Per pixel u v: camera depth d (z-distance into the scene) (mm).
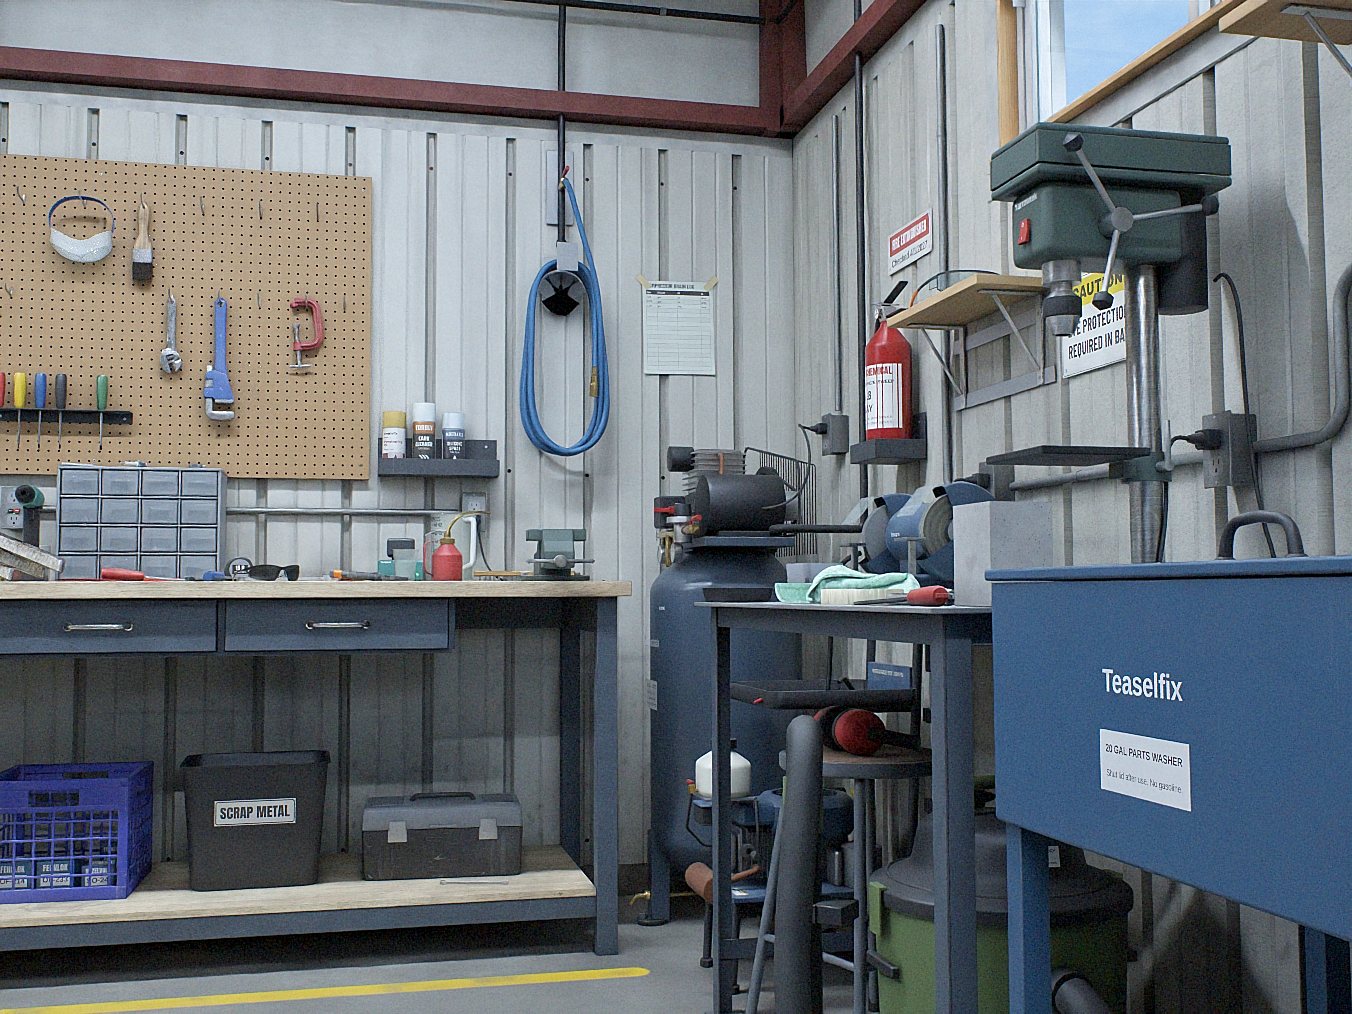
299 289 3763
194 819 3222
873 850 2764
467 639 3832
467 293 3893
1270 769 1117
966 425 2949
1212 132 2131
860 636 2011
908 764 2464
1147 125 2286
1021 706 1533
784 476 4073
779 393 4087
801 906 2092
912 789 3018
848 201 3670
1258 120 2005
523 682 3860
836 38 3812
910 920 1976
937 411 3096
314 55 3850
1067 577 1431
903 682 3087
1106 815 1358
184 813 3635
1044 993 1551
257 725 3709
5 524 3535
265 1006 2854
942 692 1719
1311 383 1888
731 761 3005
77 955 3264
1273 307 1968
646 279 4015
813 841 2116
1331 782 1048
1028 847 1558
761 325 4087
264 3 3826
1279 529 1950
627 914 3661
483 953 3269
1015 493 2728
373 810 3352
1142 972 2274
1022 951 1550
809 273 3979
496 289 3913
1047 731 1475
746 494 3481
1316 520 1875
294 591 3107
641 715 3931
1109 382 2393
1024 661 1527
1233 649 1166
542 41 3998
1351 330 1813
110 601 3049
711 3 4126
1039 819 1490
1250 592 1144
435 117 3904
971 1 2947
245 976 3079
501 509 3876
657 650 3570
